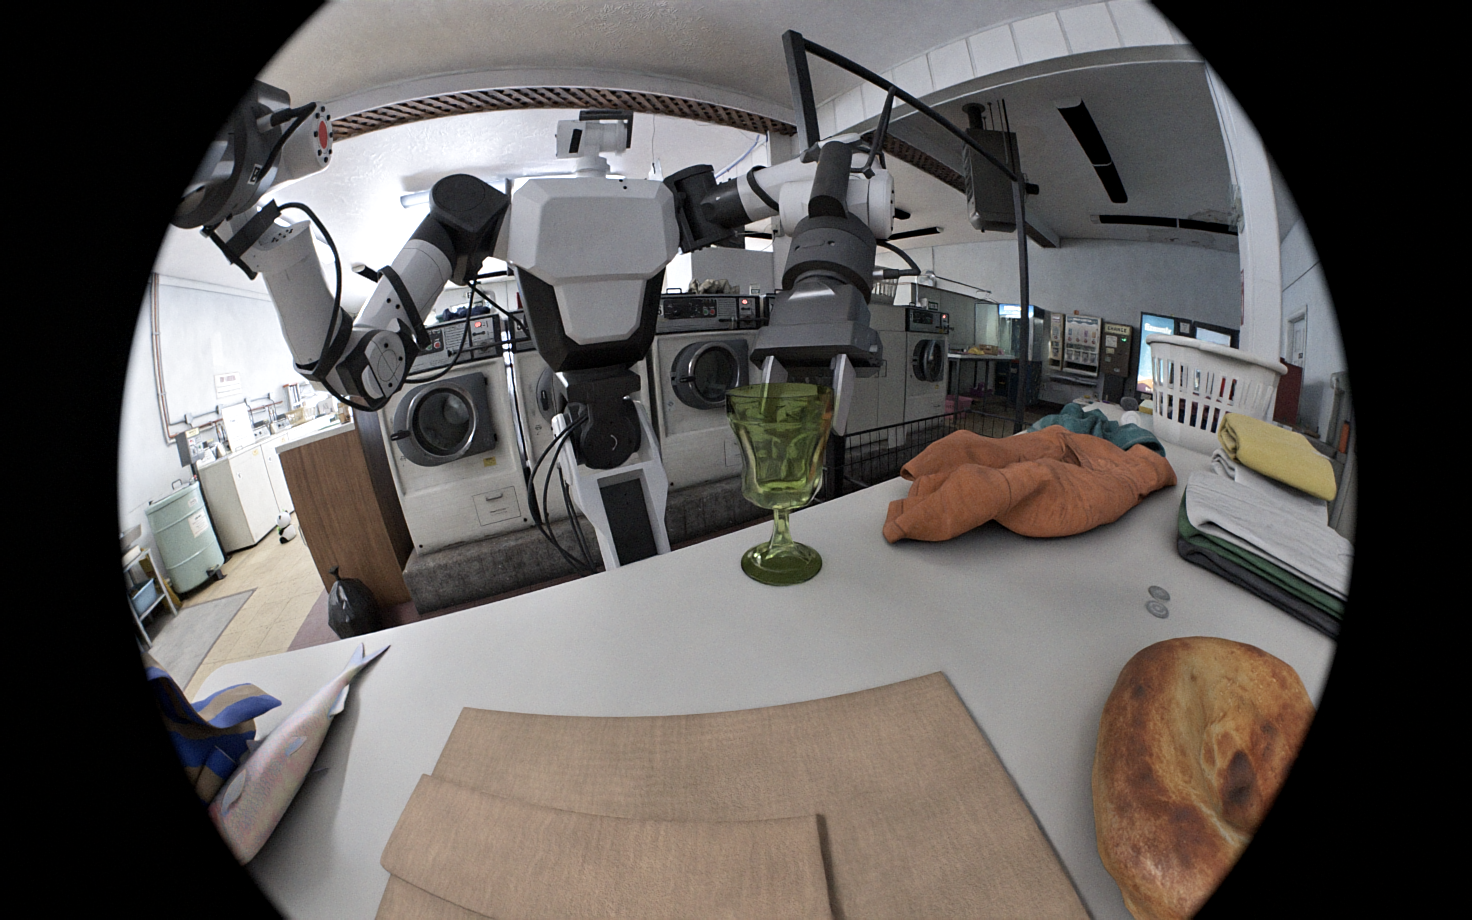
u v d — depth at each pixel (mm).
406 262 351
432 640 239
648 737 179
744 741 176
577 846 116
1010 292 5933
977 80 1299
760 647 247
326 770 113
